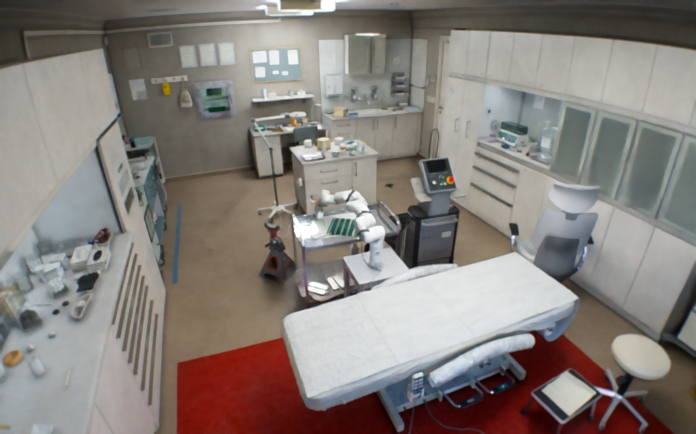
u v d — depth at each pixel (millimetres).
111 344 1743
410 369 1872
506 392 2458
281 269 3607
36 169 1281
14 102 1154
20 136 1181
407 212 4929
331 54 6116
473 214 4854
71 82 1770
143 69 5200
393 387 2415
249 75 5800
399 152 6822
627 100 2658
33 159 1266
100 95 2290
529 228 3908
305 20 5745
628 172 2765
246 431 2230
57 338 1578
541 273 2504
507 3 4053
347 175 4640
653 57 2392
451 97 4765
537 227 2755
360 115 6266
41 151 1343
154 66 5240
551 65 3258
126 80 5173
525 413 2304
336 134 6217
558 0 3270
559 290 2332
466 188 4819
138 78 5225
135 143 5074
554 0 3303
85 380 1382
